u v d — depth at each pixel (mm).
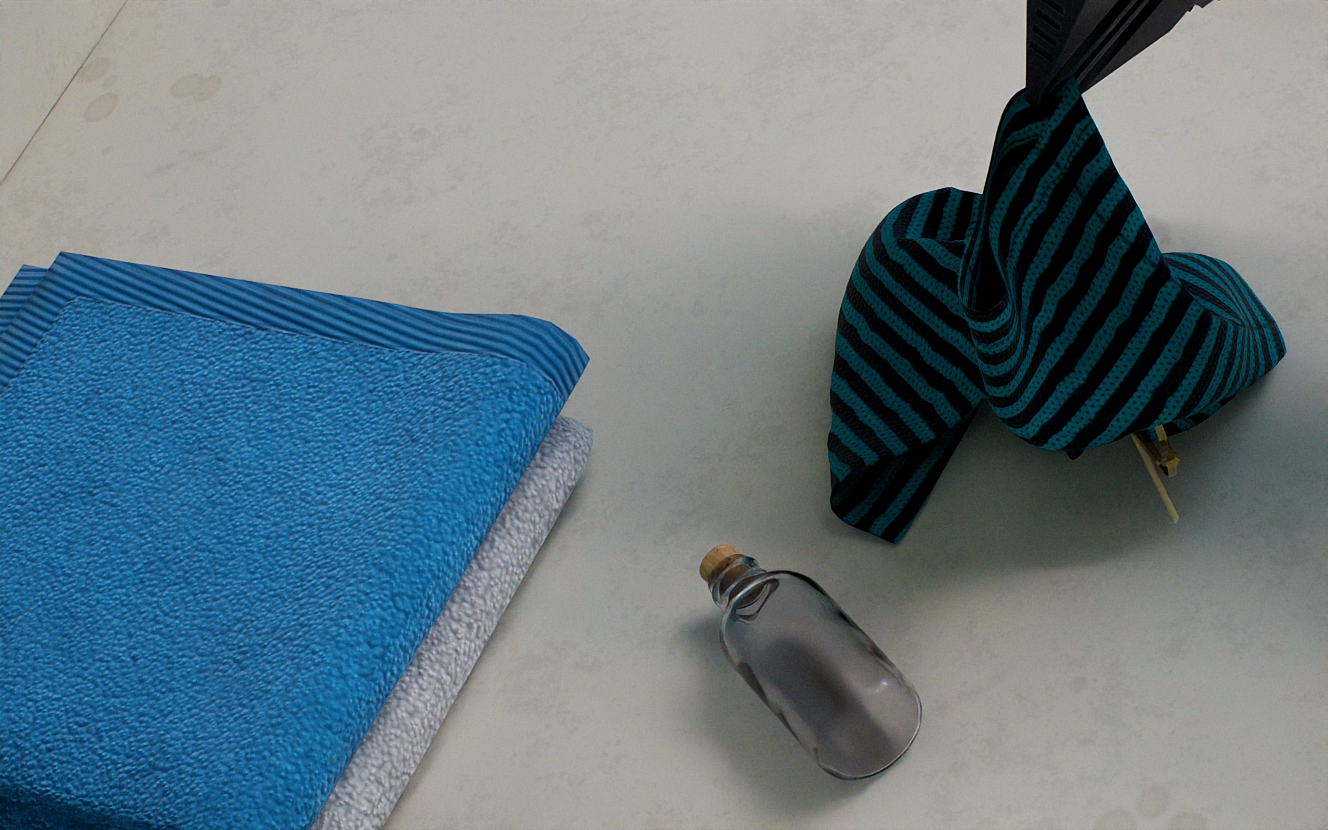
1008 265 941
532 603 1033
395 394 1040
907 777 933
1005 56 1159
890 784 933
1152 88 1121
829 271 1104
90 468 1064
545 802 970
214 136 1281
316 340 1074
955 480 1013
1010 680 947
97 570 1026
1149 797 899
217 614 993
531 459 1023
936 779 929
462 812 977
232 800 928
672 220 1151
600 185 1179
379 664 959
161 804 940
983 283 945
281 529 1012
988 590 975
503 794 977
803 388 1066
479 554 1013
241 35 1328
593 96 1219
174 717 965
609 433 1080
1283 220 1052
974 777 925
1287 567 944
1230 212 1063
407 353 1053
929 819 919
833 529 1015
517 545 1021
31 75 1316
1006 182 956
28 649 1009
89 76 1344
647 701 987
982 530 994
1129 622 948
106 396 1090
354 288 1180
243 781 931
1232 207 1064
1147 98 1118
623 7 1256
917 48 1179
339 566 986
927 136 1140
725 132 1178
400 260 1184
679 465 1058
